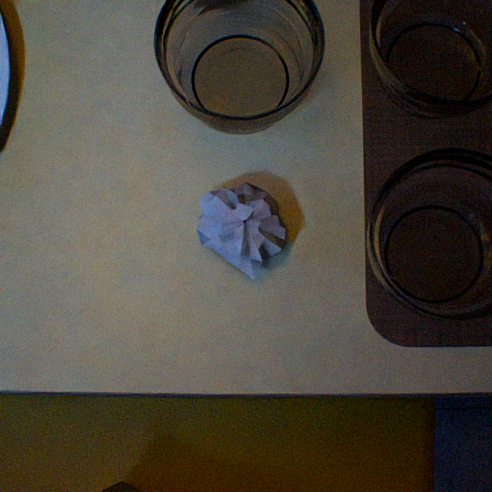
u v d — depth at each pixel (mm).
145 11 612
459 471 1282
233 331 576
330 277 582
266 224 555
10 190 591
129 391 570
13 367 573
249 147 596
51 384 571
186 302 579
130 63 605
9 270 583
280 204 590
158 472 820
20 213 589
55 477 819
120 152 595
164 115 599
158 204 590
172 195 591
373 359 573
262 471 820
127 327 577
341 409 829
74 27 610
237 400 831
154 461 822
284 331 576
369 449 823
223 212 552
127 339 575
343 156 595
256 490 817
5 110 600
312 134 597
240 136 597
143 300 580
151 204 590
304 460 822
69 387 571
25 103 601
